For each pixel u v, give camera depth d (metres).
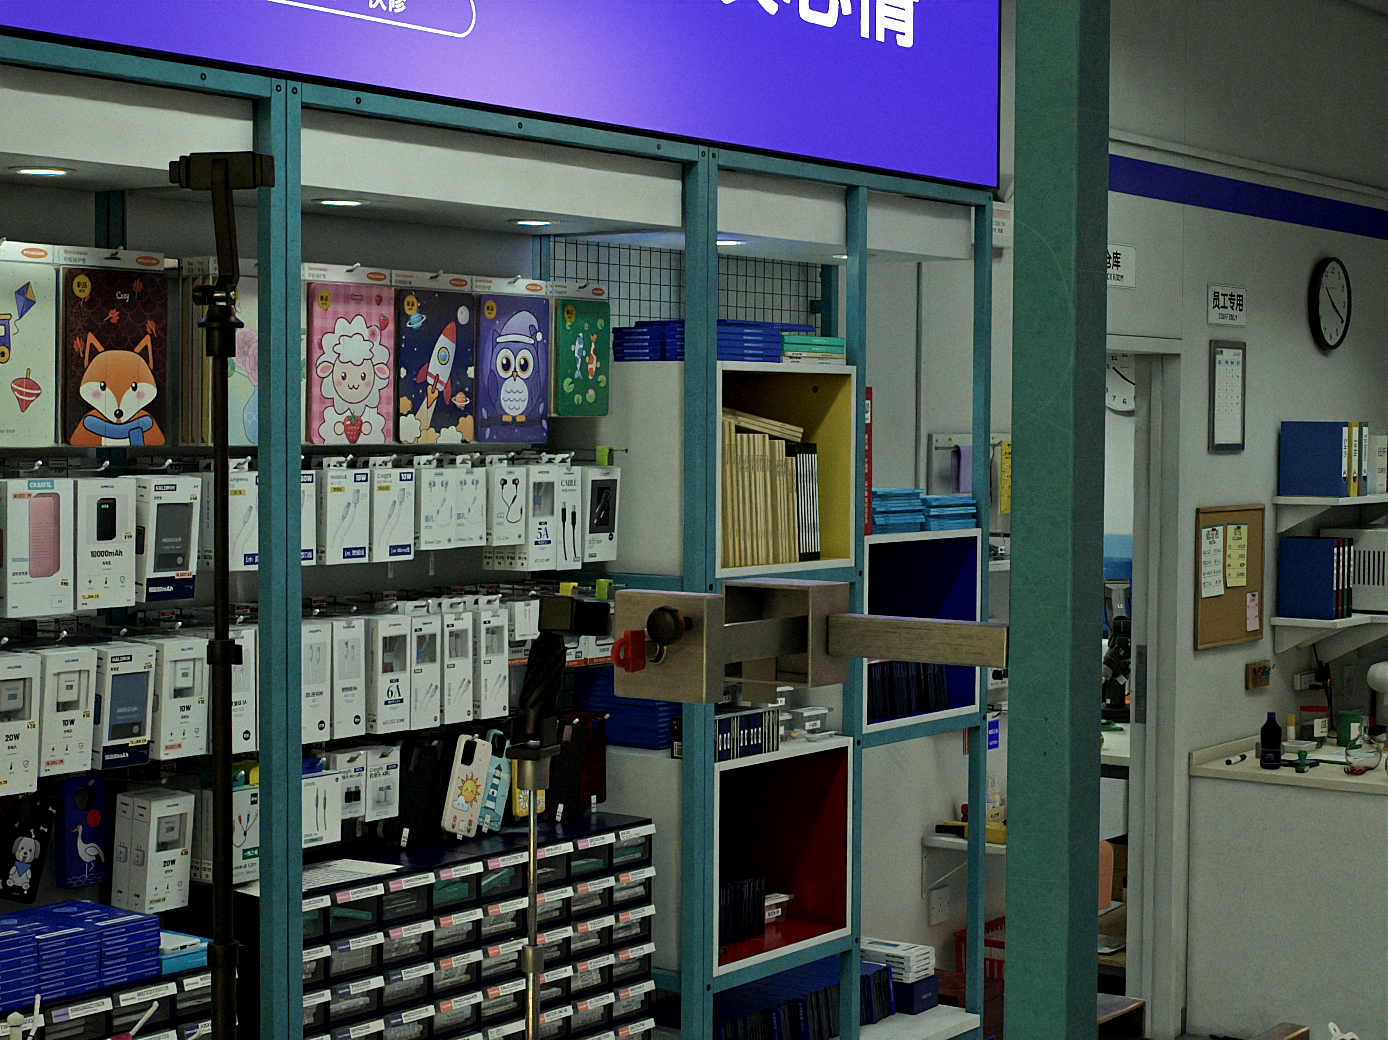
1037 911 1.329
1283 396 7.527
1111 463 9.408
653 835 4.437
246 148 3.427
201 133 3.358
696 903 4.313
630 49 4.076
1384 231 8.187
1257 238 7.326
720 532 4.340
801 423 4.750
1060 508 1.312
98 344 3.434
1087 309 1.314
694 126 4.230
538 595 4.279
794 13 4.470
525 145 3.919
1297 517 7.471
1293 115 7.523
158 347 3.524
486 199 3.846
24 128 3.113
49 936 3.264
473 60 3.757
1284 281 7.505
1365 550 7.642
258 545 3.463
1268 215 7.386
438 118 3.700
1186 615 7.000
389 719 3.882
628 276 4.822
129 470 3.715
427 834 4.132
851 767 4.721
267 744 3.466
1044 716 1.322
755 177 4.448
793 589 1.400
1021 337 1.323
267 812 3.471
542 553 4.183
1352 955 6.775
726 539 4.394
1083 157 1.305
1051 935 1.324
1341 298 7.828
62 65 3.118
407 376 3.931
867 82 4.681
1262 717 7.475
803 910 4.786
